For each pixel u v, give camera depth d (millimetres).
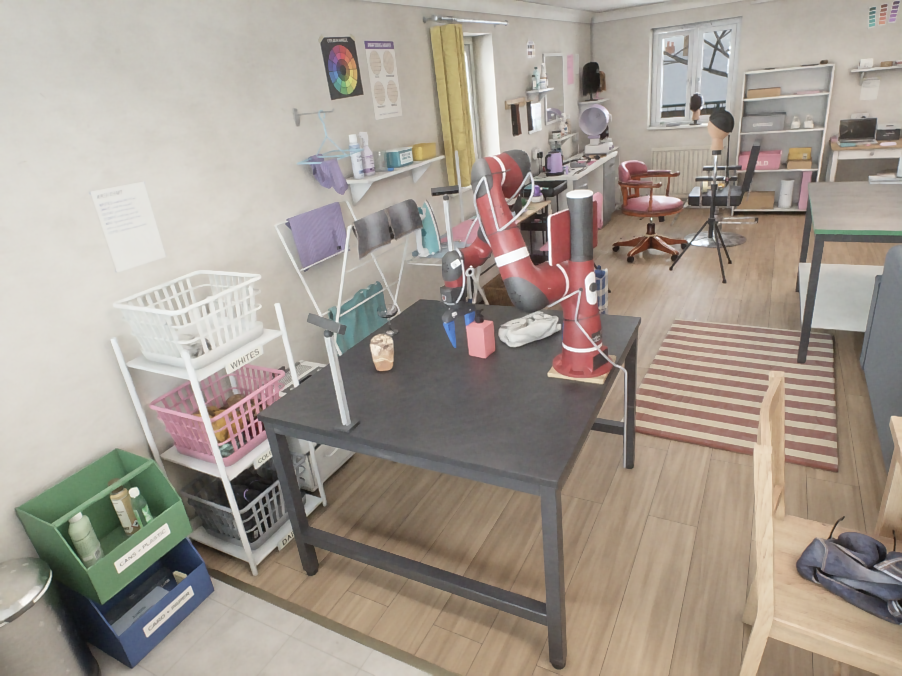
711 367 3437
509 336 2253
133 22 2088
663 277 4953
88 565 1989
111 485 1947
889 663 1278
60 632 1787
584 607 2010
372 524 2509
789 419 2879
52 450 1993
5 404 1853
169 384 2367
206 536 2477
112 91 2048
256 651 1987
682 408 3070
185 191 2342
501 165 1812
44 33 1843
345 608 2114
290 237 2882
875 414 2593
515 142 5215
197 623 2122
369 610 2094
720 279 4766
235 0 2459
